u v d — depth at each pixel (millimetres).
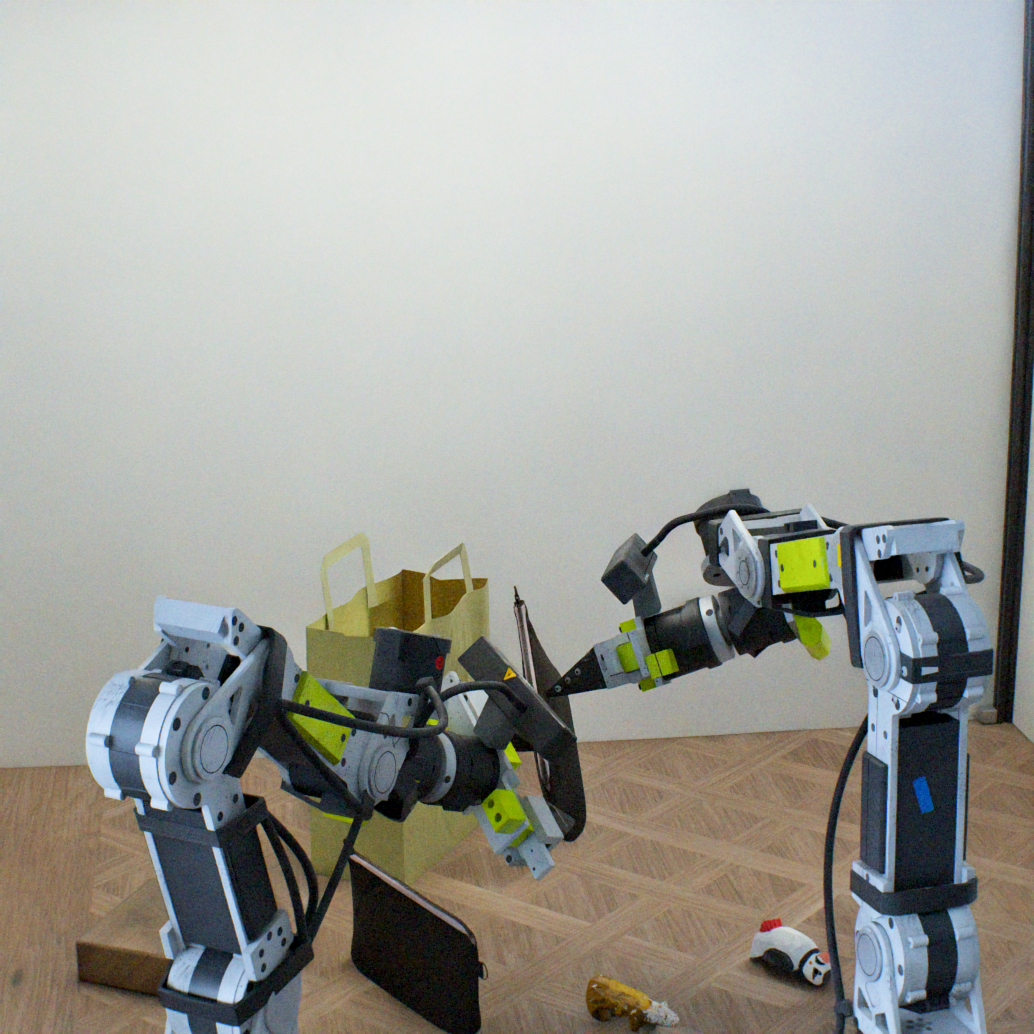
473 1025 1763
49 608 2333
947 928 1514
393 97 2238
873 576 1503
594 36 2248
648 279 2322
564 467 2365
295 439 2319
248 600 2359
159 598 1405
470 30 2230
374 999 1838
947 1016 1562
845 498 2415
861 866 1546
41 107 2195
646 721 2454
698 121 2285
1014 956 1898
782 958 1862
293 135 2236
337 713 1505
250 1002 1438
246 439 2312
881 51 2289
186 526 2329
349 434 2325
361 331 2298
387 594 2195
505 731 1700
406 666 1642
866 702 2483
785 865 2108
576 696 2435
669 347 2345
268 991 1450
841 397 2384
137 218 2237
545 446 2356
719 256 2325
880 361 2379
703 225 2315
